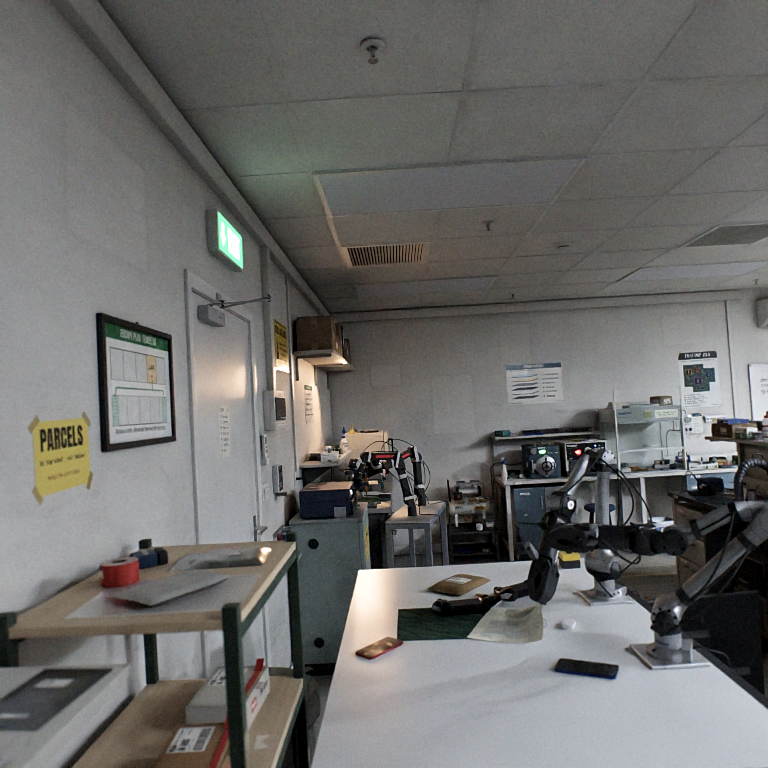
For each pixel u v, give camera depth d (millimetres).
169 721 1303
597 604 1932
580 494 6347
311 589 3542
